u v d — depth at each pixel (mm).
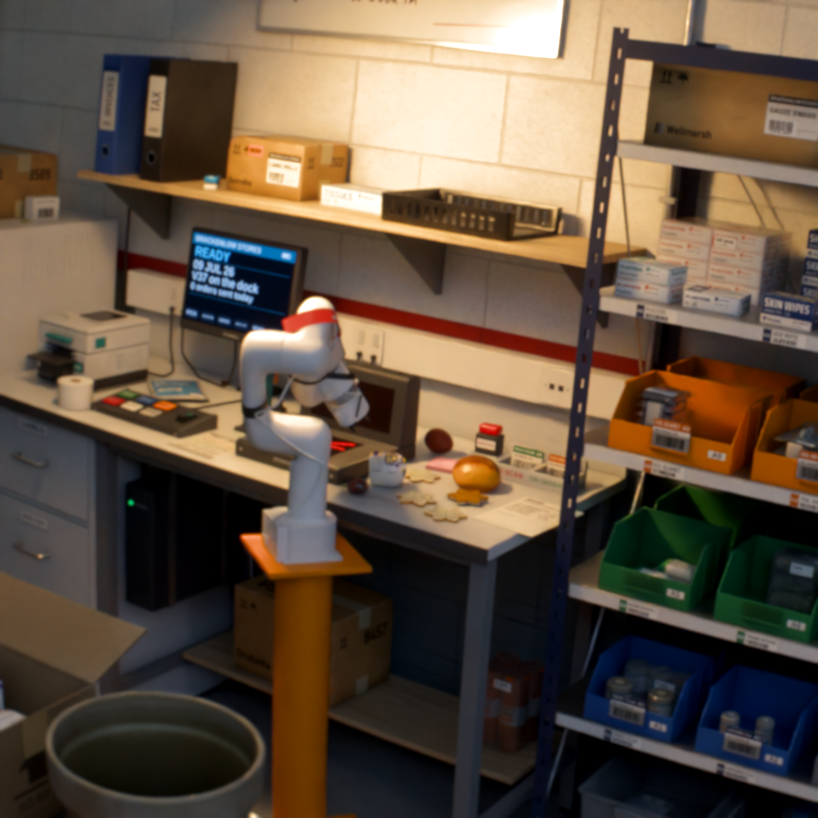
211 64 3492
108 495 3168
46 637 1661
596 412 3229
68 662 1622
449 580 3525
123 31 3785
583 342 2750
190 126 3461
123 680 3312
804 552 2807
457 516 2822
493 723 3267
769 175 2560
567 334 3306
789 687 2892
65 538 3229
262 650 3415
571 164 3252
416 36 3367
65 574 3247
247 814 1382
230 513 3469
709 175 3119
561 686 3428
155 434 3100
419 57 3387
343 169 3465
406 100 3415
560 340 3315
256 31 3584
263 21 3554
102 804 1261
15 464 3278
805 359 3078
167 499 3227
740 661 3164
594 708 2854
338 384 2831
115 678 3267
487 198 3311
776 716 2912
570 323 3300
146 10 3741
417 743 3226
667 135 2692
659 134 2697
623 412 2806
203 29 3659
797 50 3004
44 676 1621
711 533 2924
